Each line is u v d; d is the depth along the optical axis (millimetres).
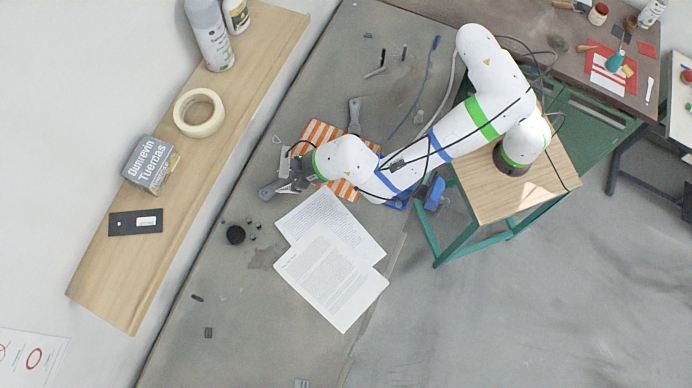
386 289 2295
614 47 1749
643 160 2571
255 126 1517
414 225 2408
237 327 1353
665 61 2038
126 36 729
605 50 1739
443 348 2200
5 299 652
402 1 1780
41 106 601
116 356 1141
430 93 1634
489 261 2349
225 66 986
